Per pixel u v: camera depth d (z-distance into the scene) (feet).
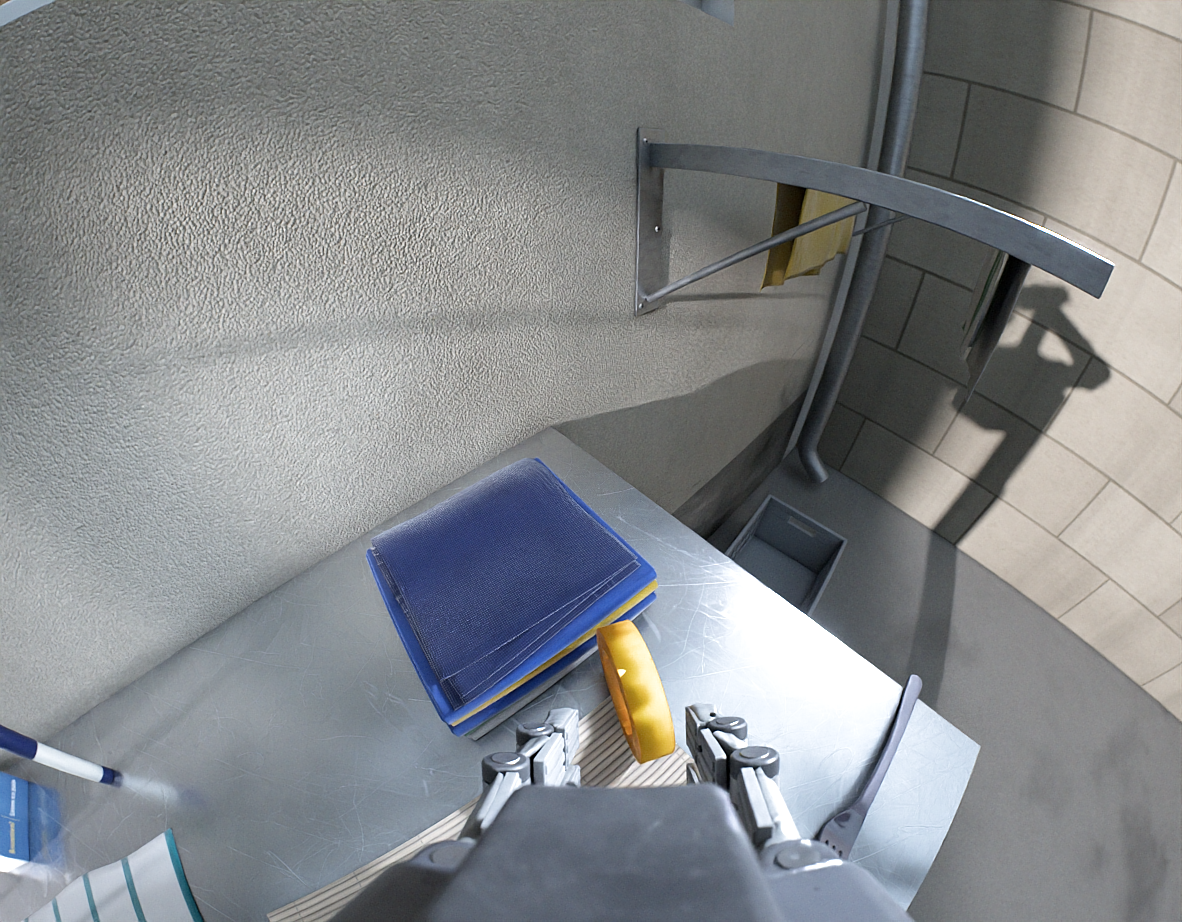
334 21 0.443
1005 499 3.209
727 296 2.049
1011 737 2.127
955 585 3.571
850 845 0.500
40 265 0.284
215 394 0.702
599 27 0.791
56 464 0.434
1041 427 2.612
